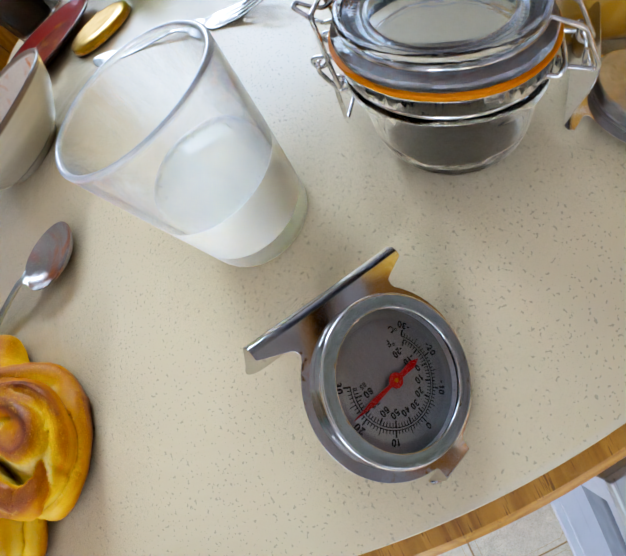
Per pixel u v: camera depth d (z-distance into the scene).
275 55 0.211
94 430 0.173
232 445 0.144
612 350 0.105
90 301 0.202
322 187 0.167
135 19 0.318
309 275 0.156
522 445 0.108
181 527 0.140
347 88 0.141
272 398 0.145
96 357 0.187
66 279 0.218
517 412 0.112
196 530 0.137
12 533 0.140
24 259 0.248
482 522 0.104
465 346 0.125
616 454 0.095
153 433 0.159
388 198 0.154
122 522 0.150
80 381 0.186
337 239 0.156
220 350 0.160
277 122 0.191
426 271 0.139
